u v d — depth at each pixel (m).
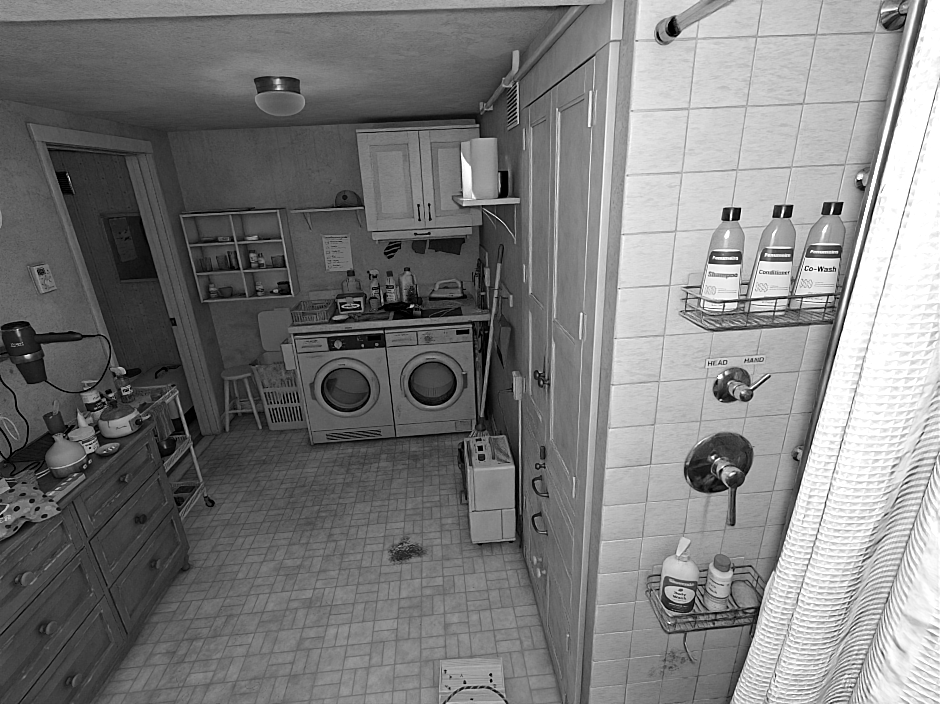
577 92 1.037
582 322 1.105
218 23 1.199
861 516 0.424
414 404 3.268
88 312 2.335
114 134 2.625
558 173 1.252
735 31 0.790
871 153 0.878
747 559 1.215
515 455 2.479
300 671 1.795
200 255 3.400
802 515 0.464
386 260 3.568
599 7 0.872
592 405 1.098
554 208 1.293
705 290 0.874
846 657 0.520
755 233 0.914
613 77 0.862
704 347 0.991
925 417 0.399
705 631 1.297
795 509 0.469
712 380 1.021
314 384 3.167
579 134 1.066
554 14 1.233
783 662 0.498
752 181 0.879
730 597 1.256
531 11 1.225
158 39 1.299
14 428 1.889
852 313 0.392
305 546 2.422
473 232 3.546
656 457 1.080
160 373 3.753
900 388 0.378
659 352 0.987
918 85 0.331
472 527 2.297
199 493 2.650
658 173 0.862
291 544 2.440
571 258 1.194
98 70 1.580
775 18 0.788
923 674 0.378
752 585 1.210
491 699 1.653
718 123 0.839
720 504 1.142
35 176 2.076
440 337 3.156
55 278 2.146
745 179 0.877
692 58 0.799
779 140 0.857
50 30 1.190
